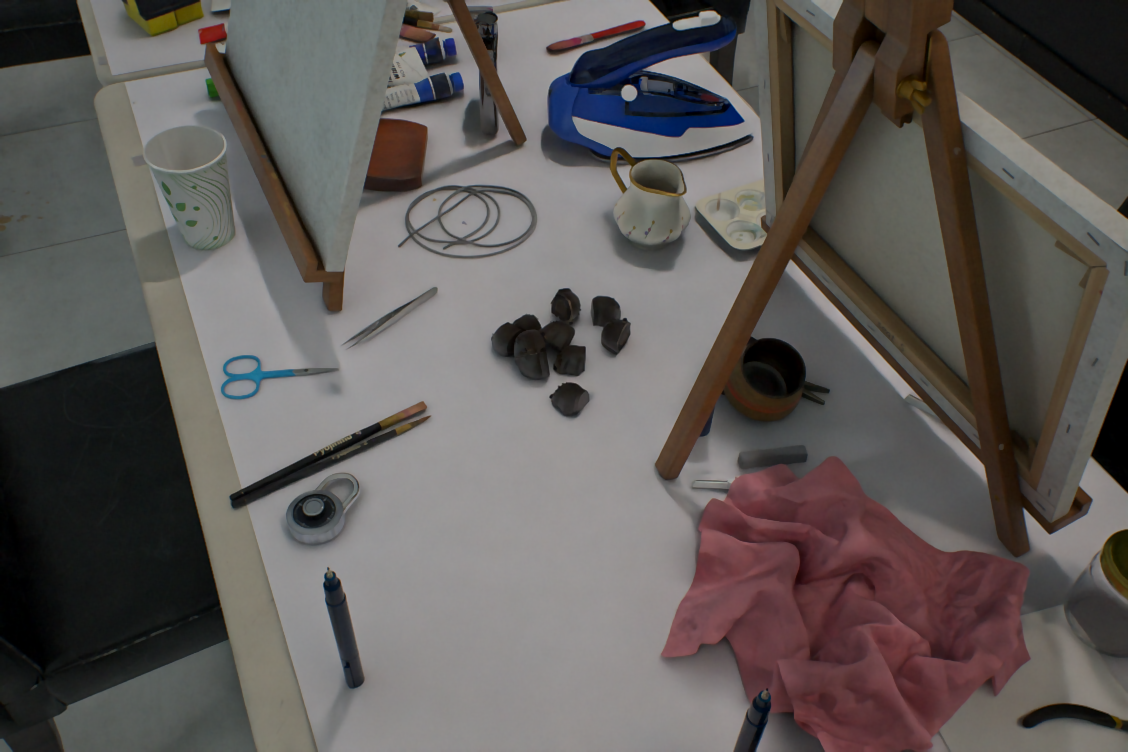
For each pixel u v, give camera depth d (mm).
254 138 1118
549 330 1014
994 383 793
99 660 1109
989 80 2779
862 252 948
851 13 682
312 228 1024
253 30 1140
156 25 1403
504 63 1388
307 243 1009
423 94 1306
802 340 1057
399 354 1028
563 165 1242
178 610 1131
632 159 1122
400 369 1015
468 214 1174
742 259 1138
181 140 1089
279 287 1087
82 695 1138
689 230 1169
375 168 1211
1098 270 633
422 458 942
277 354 1023
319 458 933
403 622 831
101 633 1109
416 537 885
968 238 727
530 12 1479
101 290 2149
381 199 1188
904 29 641
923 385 924
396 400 988
